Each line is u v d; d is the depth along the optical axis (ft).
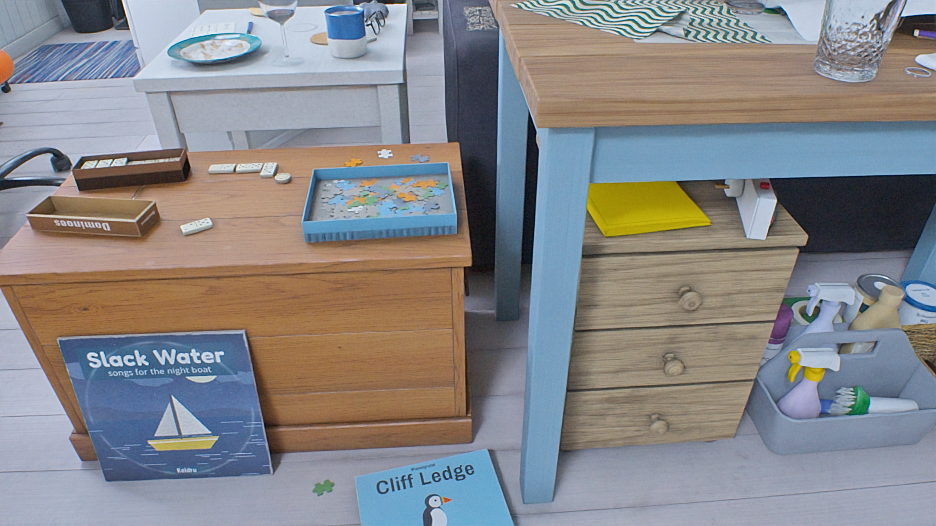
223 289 3.357
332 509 3.749
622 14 3.123
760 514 3.707
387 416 3.994
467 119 4.690
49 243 3.381
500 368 4.702
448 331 3.628
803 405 3.928
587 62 2.626
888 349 4.069
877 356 4.099
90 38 11.675
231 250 3.323
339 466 3.998
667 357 3.506
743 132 2.544
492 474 3.839
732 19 3.175
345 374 3.765
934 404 4.038
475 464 3.899
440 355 3.729
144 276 3.221
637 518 3.697
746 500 3.786
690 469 3.972
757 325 3.437
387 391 3.868
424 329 3.615
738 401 3.780
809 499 3.784
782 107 2.363
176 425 3.736
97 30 11.984
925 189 5.295
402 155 4.223
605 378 3.586
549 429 3.402
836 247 5.597
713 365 3.589
